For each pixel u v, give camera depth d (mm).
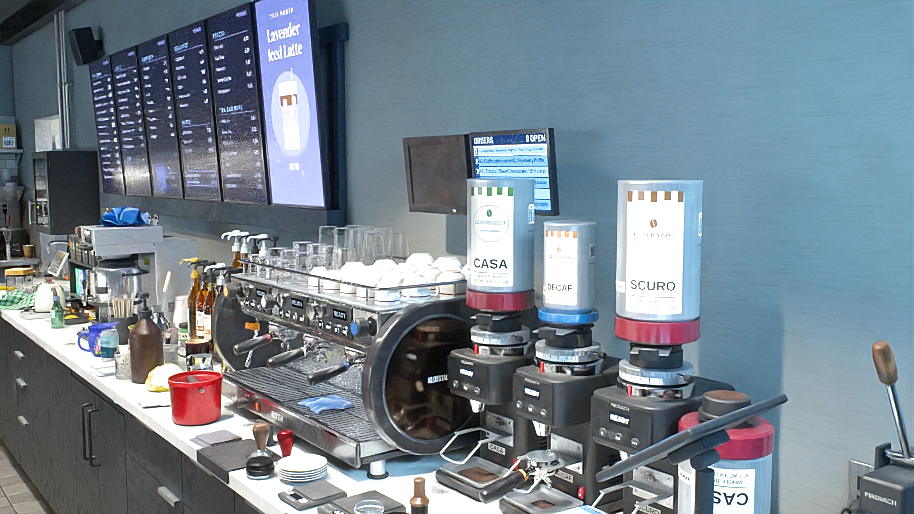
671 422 1576
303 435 2245
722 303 1873
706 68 1868
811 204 1692
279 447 2329
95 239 3737
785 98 1723
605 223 2134
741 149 1811
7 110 7901
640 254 1586
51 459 3980
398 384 2026
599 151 2135
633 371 1626
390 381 2013
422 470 2148
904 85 1536
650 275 1581
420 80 2731
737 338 1848
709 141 1874
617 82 2074
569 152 2219
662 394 1601
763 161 1771
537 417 1804
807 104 1686
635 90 2031
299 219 3245
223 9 3946
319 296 2274
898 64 1542
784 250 1746
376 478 2084
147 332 3009
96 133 5367
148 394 2802
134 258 4106
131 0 5009
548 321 1816
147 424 2656
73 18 6073
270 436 2331
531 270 1996
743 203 1815
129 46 5092
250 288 2604
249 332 2797
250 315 2633
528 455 1846
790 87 1713
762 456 1455
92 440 3340
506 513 1875
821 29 1654
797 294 1729
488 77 2461
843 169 1636
